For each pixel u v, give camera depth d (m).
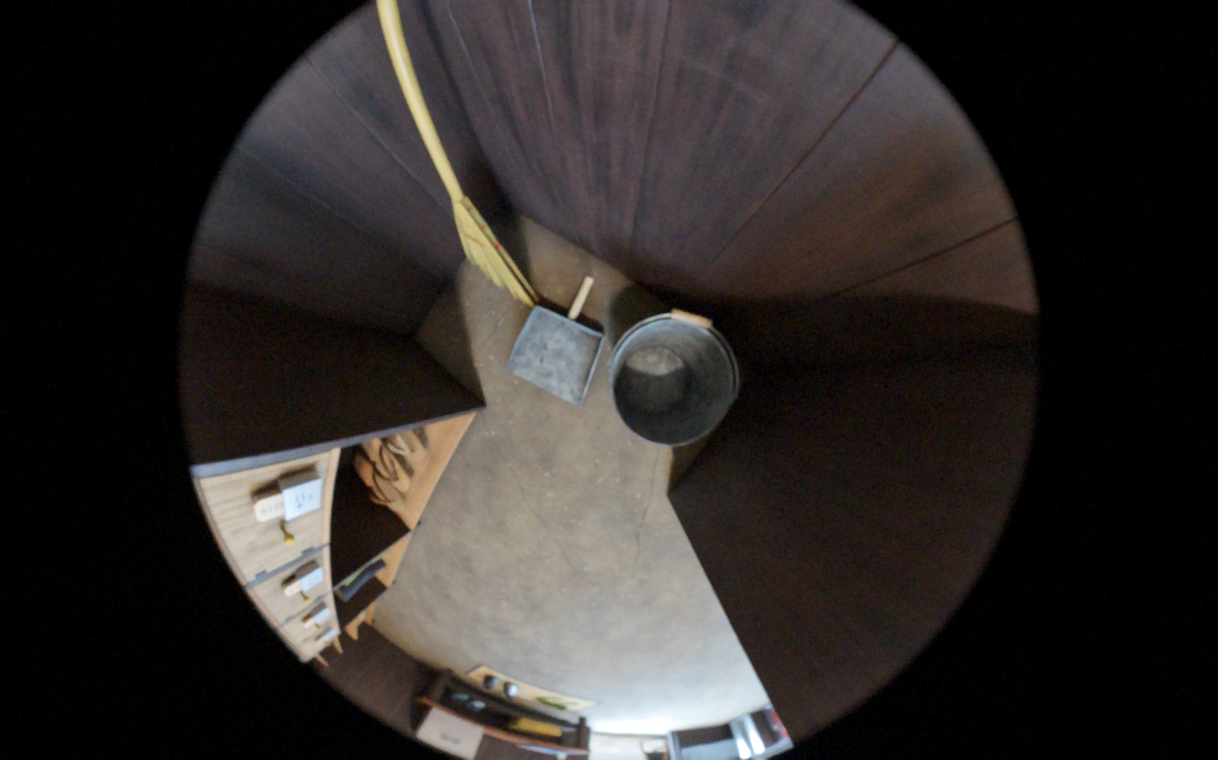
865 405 0.267
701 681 0.603
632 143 0.266
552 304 0.738
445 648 0.616
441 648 0.614
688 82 0.143
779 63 0.076
